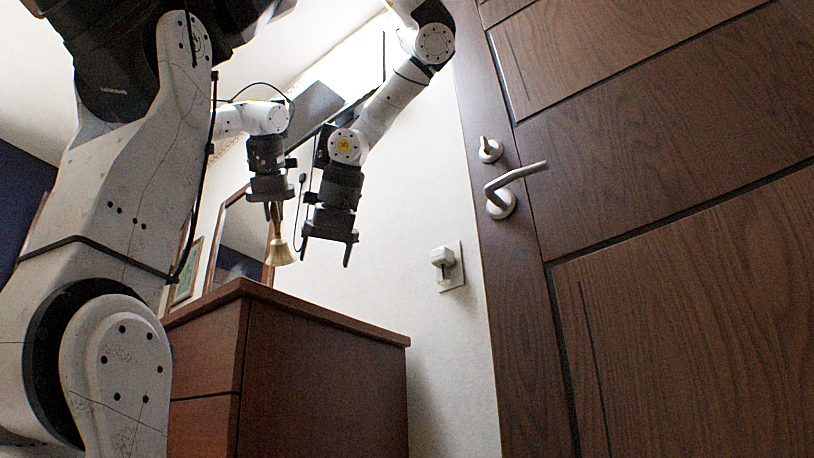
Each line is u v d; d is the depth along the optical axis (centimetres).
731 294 46.1
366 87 138.4
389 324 103.9
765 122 49.3
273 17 65.8
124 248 33.8
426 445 83.7
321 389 71.8
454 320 92.3
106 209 32.2
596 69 73.9
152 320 31.5
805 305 38.8
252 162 91.7
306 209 150.1
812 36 46.1
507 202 75.5
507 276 70.7
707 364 45.1
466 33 105.4
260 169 92.0
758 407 38.7
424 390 89.8
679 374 47.1
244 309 65.3
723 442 39.9
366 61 146.6
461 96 96.6
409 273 106.4
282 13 66.2
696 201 53.6
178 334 77.9
